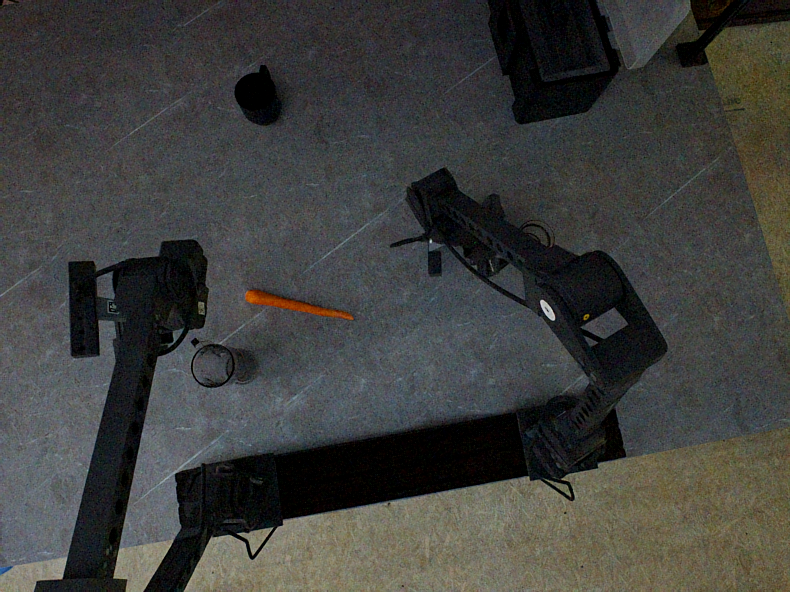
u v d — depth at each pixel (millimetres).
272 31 1196
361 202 1122
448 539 1701
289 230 1110
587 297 521
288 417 1041
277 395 1049
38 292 1085
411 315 1078
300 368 1058
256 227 1111
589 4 1056
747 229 1113
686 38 1196
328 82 1173
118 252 1101
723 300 1085
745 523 1710
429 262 1046
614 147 1146
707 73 1180
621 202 1123
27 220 1114
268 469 979
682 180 1133
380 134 1150
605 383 515
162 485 1017
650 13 947
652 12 941
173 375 1055
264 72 1096
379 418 1041
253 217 1115
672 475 1738
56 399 1046
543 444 924
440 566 1686
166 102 1163
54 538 998
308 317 1077
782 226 1896
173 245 722
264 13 1204
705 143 1148
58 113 1159
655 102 1166
